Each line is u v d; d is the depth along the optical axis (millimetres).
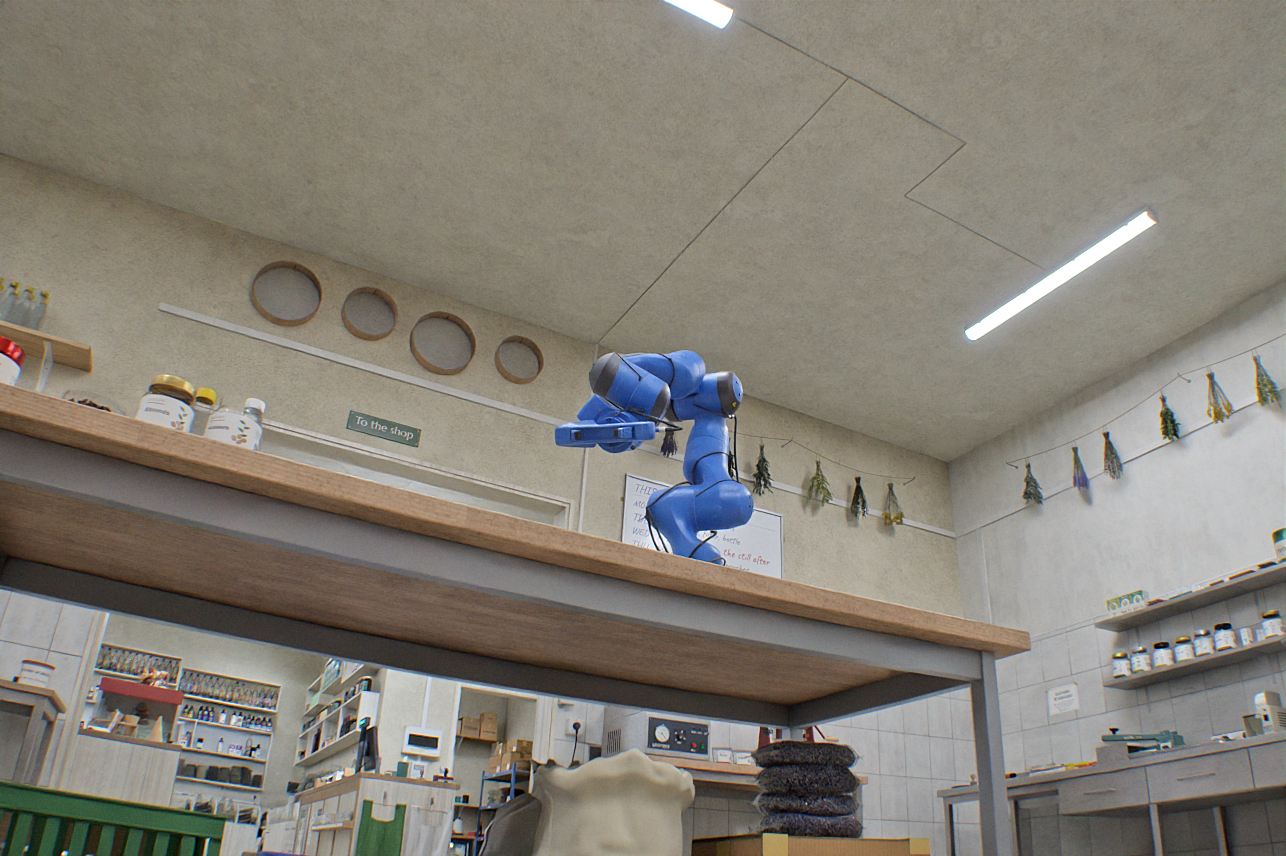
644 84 3537
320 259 4529
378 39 3348
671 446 5087
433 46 3381
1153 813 3661
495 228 4338
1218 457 4491
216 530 1187
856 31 3265
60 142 3807
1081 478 5153
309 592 1619
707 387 2308
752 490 5355
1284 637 3436
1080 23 3152
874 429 5979
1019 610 5423
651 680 2104
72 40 3305
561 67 3470
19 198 3826
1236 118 3479
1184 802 3649
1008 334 4957
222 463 1158
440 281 4720
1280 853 3630
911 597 5658
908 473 6106
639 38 3337
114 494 1118
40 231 3824
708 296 4771
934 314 4826
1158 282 4474
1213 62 3245
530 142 3833
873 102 3566
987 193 3990
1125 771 3827
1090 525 5125
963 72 3401
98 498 1109
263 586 1605
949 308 4772
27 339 3483
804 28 3266
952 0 3114
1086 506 5189
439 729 8062
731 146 3821
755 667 1960
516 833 1631
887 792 4957
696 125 3723
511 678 1976
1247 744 3348
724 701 2223
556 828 1365
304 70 3479
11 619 3189
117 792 4387
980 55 3322
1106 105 3487
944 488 6235
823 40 3310
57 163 3927
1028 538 5521
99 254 3933
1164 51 3225
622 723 4021
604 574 1446
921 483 6133
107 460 1130
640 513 4889
